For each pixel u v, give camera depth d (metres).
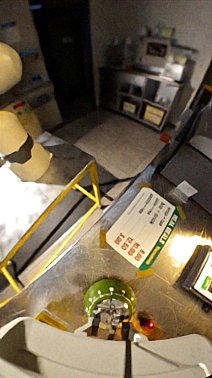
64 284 0.138
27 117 0.805
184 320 0.087
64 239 0.950
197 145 0.134
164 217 0.190
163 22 0.559
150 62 1.181
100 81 1.610
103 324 0.078
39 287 0.132
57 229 0.998
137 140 1.608
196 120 0.193
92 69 1.425
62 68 1.715
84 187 1.227
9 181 0.363
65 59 1.590
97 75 1.553
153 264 0.151
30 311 0.105
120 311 0.089
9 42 0.460
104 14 0.663
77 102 2.484
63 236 0.964
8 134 0.207
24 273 0.758
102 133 1.709
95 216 1.060
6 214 0.296
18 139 0.239
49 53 1.861
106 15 0.686
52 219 1.050
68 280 0.142
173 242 0.166
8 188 0.347
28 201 0.320
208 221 0.177
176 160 0.180
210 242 0.154
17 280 0.711
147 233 0.178
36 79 0.985
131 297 0.108
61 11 0.861
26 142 0.266
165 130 1.770
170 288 0.125
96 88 1.766
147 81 1.168
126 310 0.091
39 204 0.315
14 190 0.342
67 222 1.036
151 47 0.963
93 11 0.576
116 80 1.411
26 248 0.890
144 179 0.235
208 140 0.115
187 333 0.069
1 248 0.240
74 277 0.145
